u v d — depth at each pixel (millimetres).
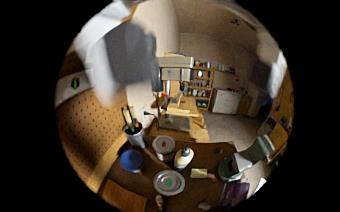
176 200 69
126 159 180
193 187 122
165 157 217
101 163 95
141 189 96
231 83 2299
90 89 103
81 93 70
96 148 103
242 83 2128
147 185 121
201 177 152
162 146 227
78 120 57
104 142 150
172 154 235
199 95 2410
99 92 142
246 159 100
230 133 1372
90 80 86
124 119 285
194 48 2045
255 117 1859
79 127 57
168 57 427
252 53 1192
